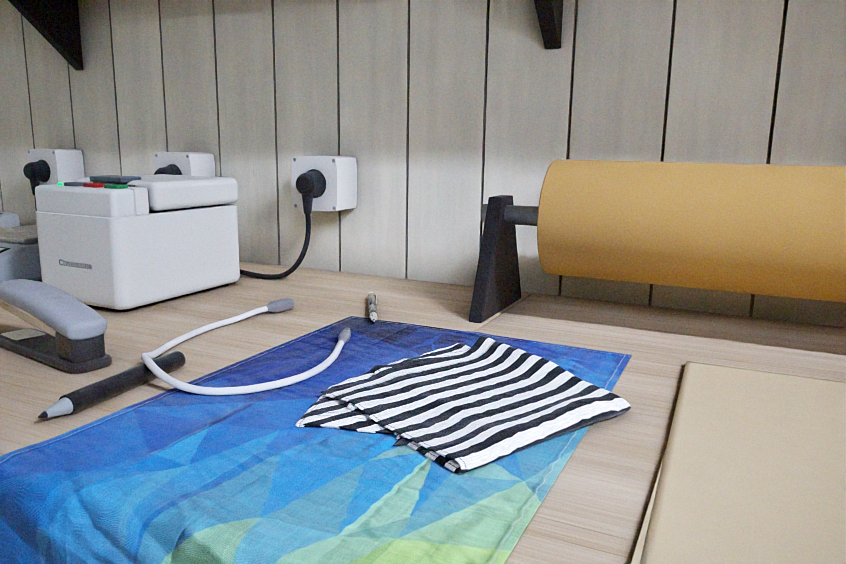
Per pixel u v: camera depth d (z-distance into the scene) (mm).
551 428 429
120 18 1107
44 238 764
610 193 657
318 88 968
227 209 860
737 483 377
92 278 740
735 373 561
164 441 425
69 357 551
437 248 930
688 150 772
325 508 351
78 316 553
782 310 759
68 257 752
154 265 762
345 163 933
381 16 907
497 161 872
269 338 655
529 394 491
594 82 804
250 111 1026
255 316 736
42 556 367
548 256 697
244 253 1079
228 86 1036
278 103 1002
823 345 661
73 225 739
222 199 850
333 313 755
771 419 467
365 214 970
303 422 451
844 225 572
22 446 418
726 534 327
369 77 930
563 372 522
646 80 779
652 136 786
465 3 855
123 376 507
